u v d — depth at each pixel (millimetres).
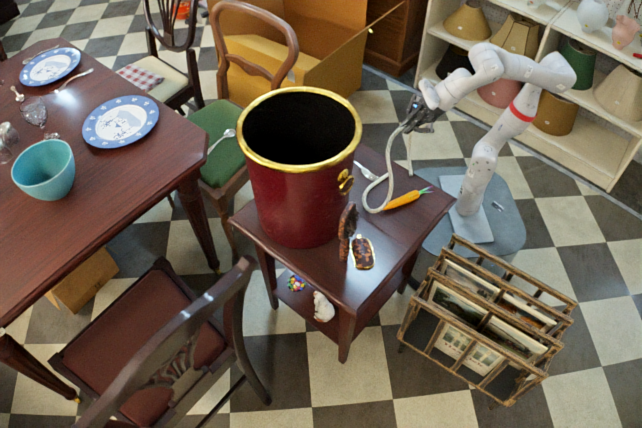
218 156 1726
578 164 2353
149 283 1393
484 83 1115
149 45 2134
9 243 1134
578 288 1954
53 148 1228
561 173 2386
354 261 1287
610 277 1989
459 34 2406
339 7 2454
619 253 2073
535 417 1611
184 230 2102
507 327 1372
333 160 1033
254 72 1745
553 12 2036
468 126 2586
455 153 2447
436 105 1166
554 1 2118
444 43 2763
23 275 1076
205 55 2973
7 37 3248
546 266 2023
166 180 1278
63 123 1429
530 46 2255
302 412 1624
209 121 1848
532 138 2459
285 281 1762
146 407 1163
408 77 2855
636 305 1899
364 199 1416
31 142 1375
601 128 2487
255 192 1197
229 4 1648
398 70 2801
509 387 1523
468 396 1666
